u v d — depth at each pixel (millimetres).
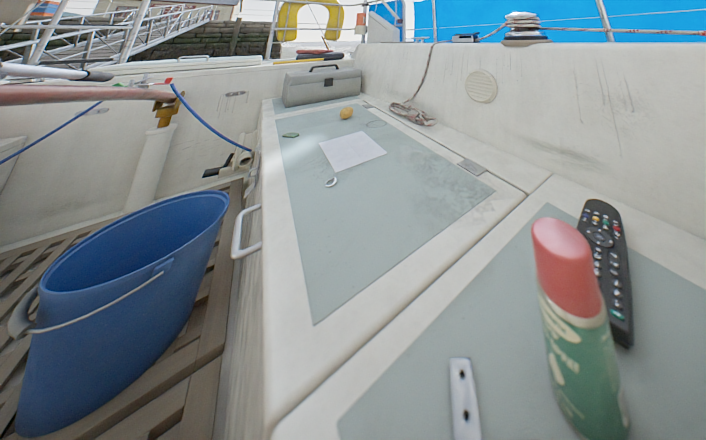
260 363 202
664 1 667
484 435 154
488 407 165
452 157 515
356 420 161
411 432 155
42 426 313
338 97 1056
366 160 507
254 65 1162
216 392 347
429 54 904
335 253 288
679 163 337
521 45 611
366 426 158
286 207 371
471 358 191
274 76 1134
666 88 378
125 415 335
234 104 1016
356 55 1413
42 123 728
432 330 210
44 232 682
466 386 173
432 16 1356
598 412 150
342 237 311
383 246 296
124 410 335
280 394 174
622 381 176
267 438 160
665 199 333
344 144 588
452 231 317
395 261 276
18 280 528
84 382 331
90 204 740
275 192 409
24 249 602
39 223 682
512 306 227
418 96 860
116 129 810
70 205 719
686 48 381
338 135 647
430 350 196
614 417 149
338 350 198
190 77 956
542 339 202
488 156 515
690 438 151
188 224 537
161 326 388
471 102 665
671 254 277
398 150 551
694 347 194
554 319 172
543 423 158
